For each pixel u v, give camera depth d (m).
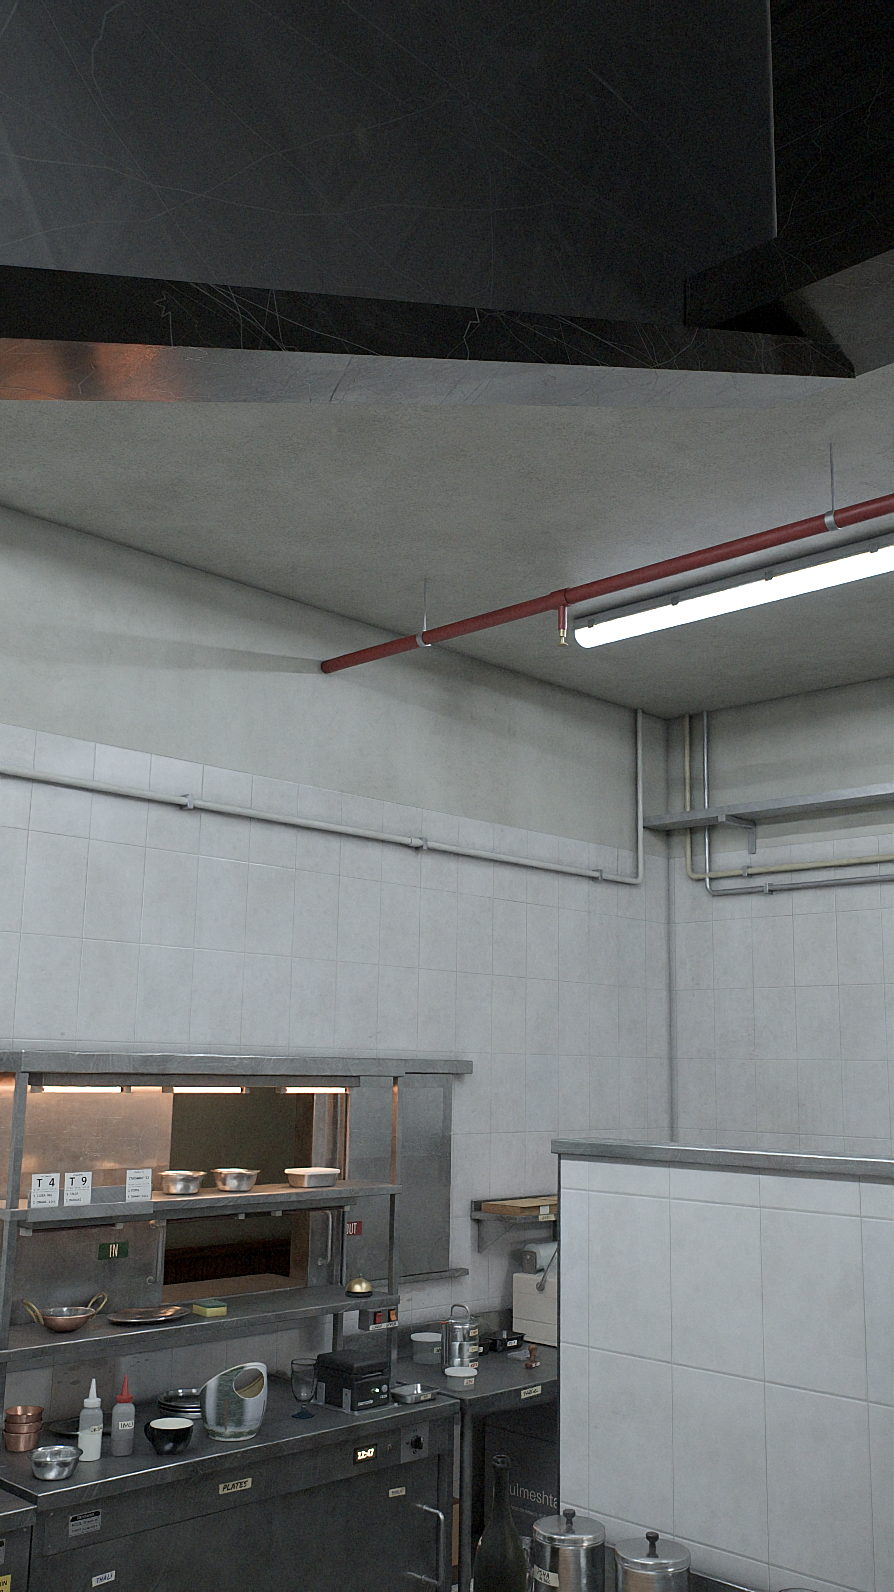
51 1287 3.842
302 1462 3.719
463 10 0.295
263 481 3.858
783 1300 2.448
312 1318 4.521
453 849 5.212
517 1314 5.069
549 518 4.080
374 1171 4.742
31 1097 3.866
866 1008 5.491
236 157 0.243
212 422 3.508
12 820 3.968
